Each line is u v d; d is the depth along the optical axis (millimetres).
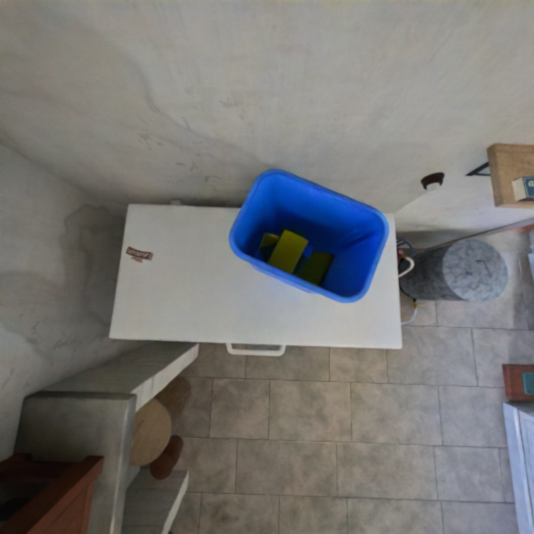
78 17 343
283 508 1464
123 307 823
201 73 423
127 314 819
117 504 701
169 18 340
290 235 667
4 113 538
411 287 1400
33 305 764
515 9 315
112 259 1149
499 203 556
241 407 1562
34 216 757
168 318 818
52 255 826
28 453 709
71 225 901
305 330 816
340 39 359
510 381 1570
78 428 724
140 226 875
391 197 905
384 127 539
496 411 1574
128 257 854
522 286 1727
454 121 514
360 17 330
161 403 1172
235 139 600
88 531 678
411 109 486
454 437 1544
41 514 520
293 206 610
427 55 378
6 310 685
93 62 410
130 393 792
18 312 718
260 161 694
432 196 884
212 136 591
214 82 440
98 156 698
